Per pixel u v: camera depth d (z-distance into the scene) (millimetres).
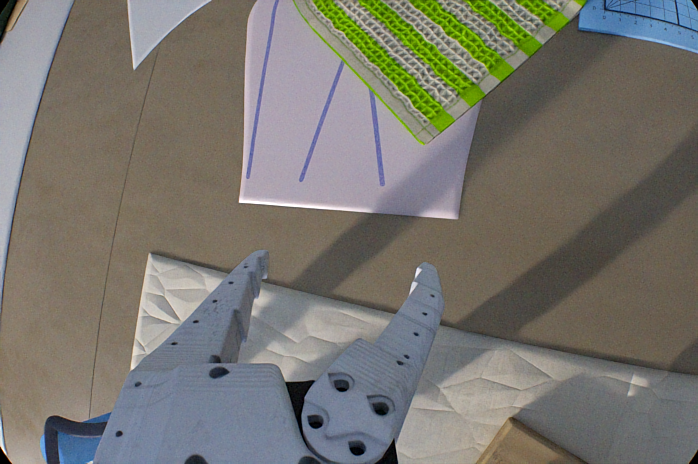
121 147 315
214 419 67
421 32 230
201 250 273
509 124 211
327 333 233
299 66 261
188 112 292
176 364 88
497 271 205
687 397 163
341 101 247
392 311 222
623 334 180
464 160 217
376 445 67
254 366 80
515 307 200
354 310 229
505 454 182
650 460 165
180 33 307
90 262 314
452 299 212
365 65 241
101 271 308
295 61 262
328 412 70
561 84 203
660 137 183
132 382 80
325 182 245
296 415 76
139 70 319
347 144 242
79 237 323
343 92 247
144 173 301
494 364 199
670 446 162
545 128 204
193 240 276
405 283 221
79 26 367
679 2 178
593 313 187
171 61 306
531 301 198
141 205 298
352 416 70
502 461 182
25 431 336
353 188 238
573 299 191
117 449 67
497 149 212
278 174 257
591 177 194
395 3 238
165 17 315
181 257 278
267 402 71
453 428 202
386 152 233
